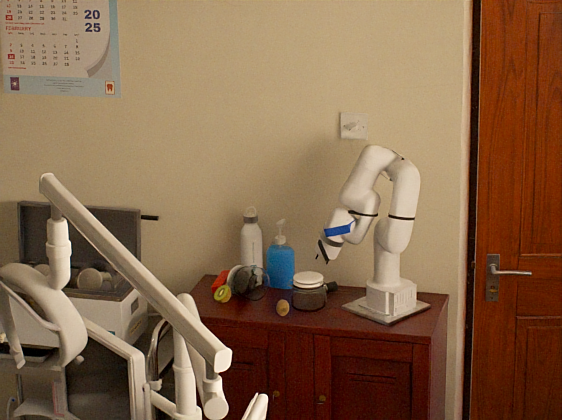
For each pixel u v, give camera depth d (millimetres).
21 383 5223
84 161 4945
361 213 4455
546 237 4666
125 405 3632
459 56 4500
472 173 4798
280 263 4768
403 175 4364
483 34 4463
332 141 4694
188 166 4851
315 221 4794
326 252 4532
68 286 4951
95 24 4778
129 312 4800
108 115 4869
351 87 4622
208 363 2873
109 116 4869
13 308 4834
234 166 4808
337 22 4568
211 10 4663
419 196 4674
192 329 2894
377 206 4460
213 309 4644
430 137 4605
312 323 4526
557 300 4727
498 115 4541
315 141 4708
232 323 4573
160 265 4991
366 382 4528
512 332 4767
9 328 3633
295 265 4861
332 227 4478
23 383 5289
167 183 4890
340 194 4474
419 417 4513
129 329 4810
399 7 4502
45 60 4863
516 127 4551
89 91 4857
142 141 4866
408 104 4590
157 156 4869
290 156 4747
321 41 4600
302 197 4780
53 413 5089
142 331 4933
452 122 4571
